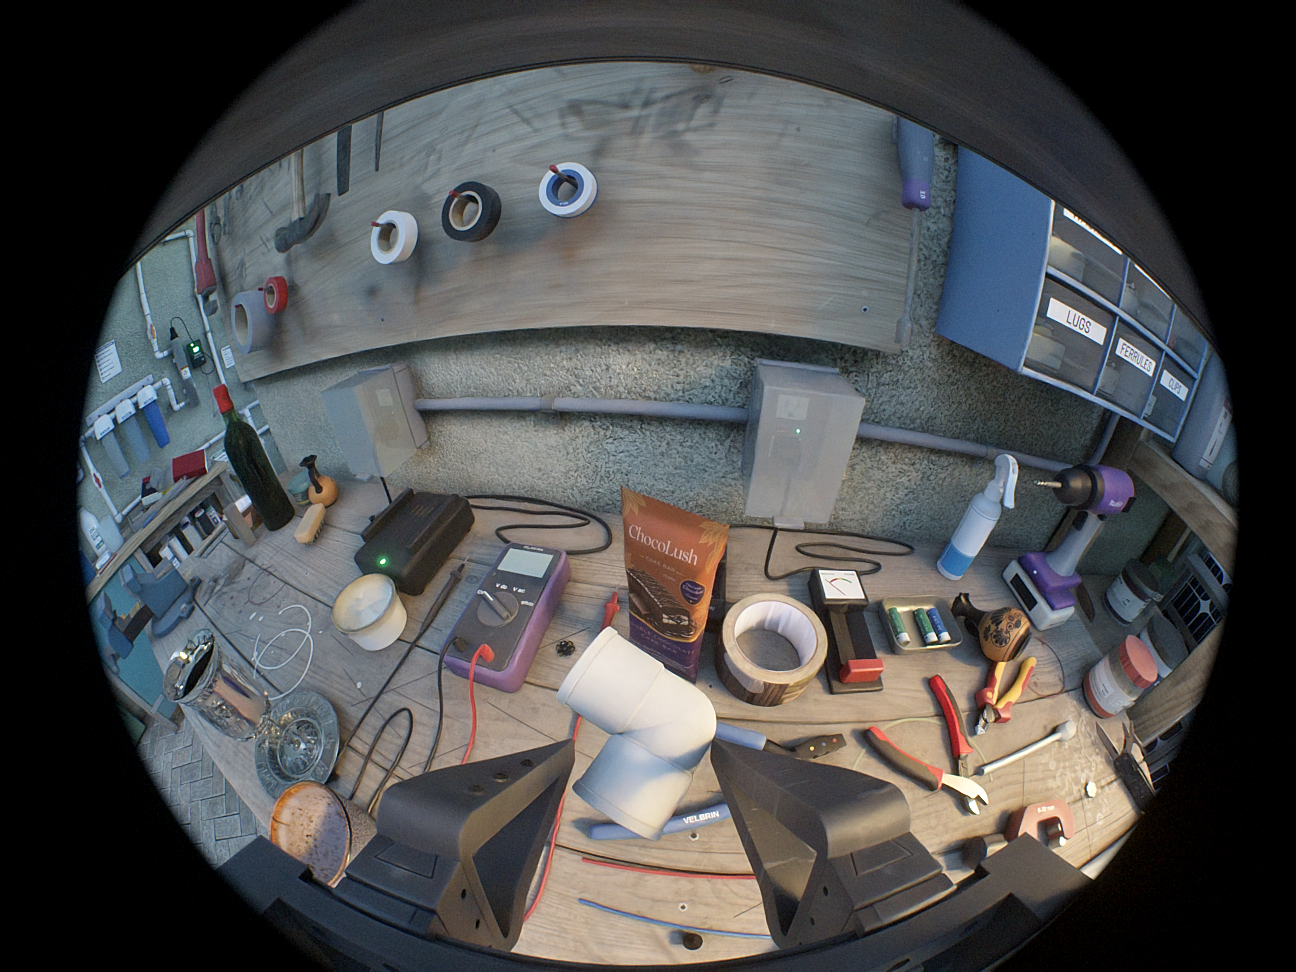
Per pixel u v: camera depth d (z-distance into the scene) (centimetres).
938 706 26.3
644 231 28.8
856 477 44.6
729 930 13.5
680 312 33.1
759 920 13.9
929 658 31.1
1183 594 27.3
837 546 46.4
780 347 37.2
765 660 33.3
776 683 26.3
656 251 29.9
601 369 42.1
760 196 25.2
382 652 31.5
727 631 30.8
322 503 51.0
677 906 15.3
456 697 28.8
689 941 12.5
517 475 53.9
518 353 42.3
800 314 31.0
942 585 39.4
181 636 23.2
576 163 22.8
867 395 37.9
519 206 28.2
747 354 38.3
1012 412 33.6
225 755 14.9
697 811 20.8
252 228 27.0
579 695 10.9
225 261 30.0
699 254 29.4
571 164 22.9
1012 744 20.4
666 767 9.4
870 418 39.4
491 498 57.8
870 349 34.7
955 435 37.9
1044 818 11.9
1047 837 11.0
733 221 27.1
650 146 23.7
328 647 30.5
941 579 40.3
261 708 15.6
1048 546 42.1
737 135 22.0
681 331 38.0
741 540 48.1
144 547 53.2
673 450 47.2
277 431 60.4
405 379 43.4
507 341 41.5
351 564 42.0
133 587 16.6
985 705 23.9
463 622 31.9
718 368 39.8
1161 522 31.5
